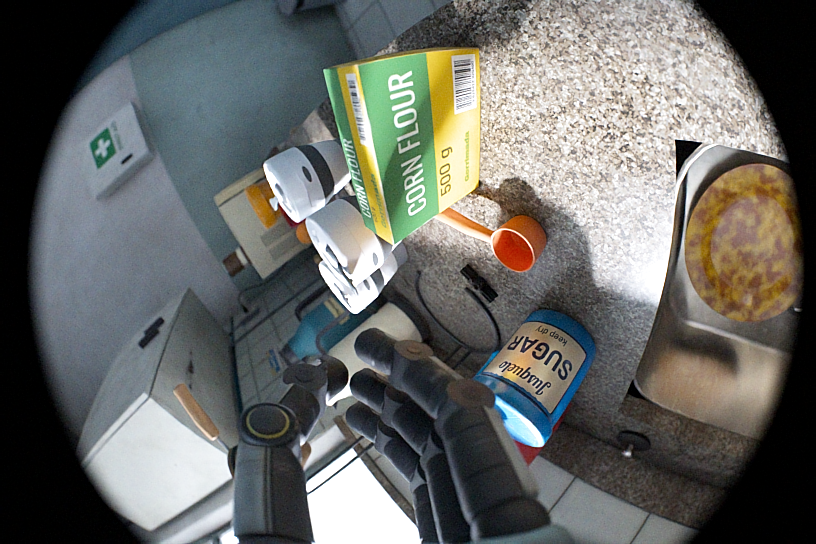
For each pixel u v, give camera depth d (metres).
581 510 0.228
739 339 0.176
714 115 0.058
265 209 0.650
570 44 0.098
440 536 0.070
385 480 0.375
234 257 0.934
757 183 0.099
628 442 0.234
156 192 0.888
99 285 0.724
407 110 0.134
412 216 0.186
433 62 0.125
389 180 0.154
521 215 0.208
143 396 0.293
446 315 0.450
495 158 0.196
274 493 0.062
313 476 0.326
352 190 0.430
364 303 0.376
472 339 0.430
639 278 0.152
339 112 0.133
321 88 1.291
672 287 0.262
